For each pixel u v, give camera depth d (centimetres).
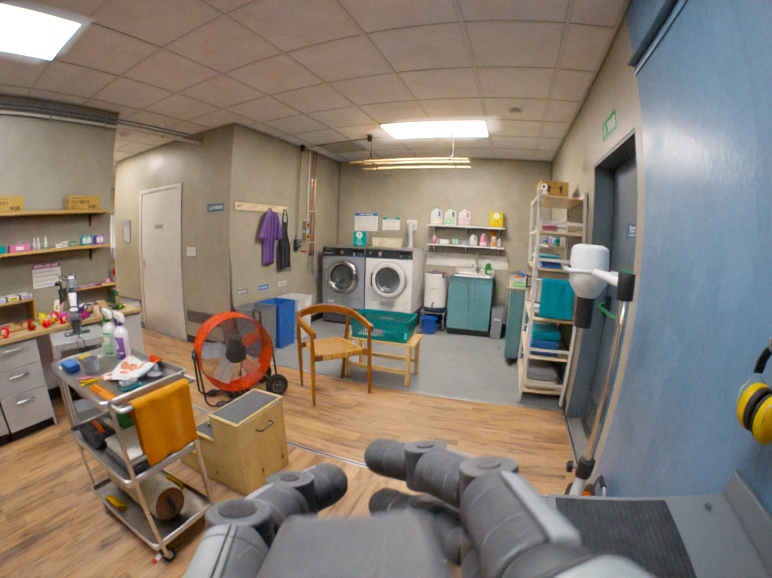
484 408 280.9
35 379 163.4
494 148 440.7
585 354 246.4
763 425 35.0
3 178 152.5
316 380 330.2
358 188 583.3
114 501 114.7
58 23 92.1
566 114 277.4
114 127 246.6
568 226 339.0
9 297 160.7
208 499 137.7
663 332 106.1
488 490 7.3
